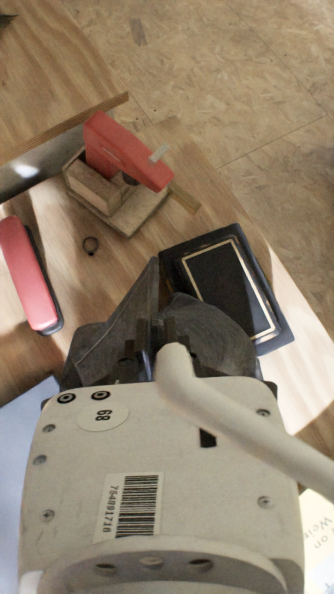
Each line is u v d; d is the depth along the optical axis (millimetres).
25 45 569
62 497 137
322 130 1538
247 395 182
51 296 560
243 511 126
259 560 107
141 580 106
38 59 563
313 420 542
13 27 578
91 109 547
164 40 1614
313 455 74
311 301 1386
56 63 561
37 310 517
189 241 527
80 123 562
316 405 546
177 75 1572
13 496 481
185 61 1590
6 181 592
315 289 1396
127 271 579
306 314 573
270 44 1629
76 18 1635
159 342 282
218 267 510
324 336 567
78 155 550
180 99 1546
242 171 1484
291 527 122
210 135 1513
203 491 133
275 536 118
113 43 1604
